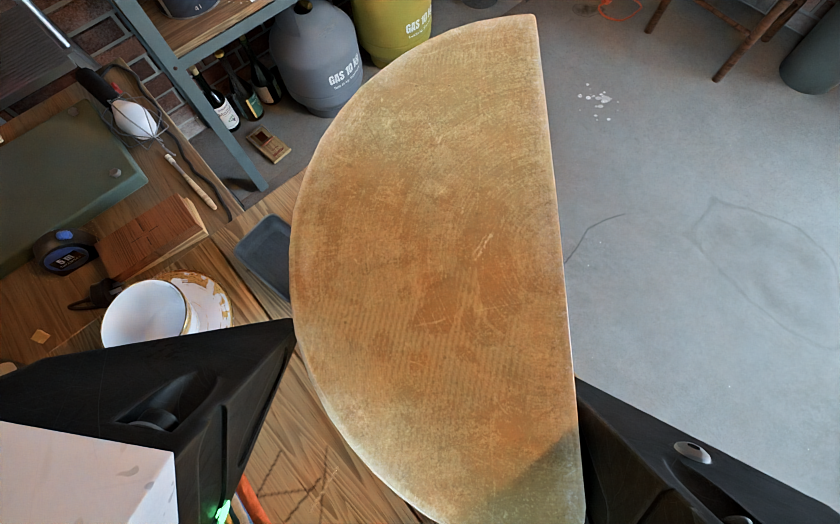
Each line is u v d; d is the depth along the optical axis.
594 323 1.280
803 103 1.546
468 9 1.810
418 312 0.096
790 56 1.554
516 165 0.103
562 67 1.664
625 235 1.383
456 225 0.100
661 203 1.421
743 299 1.286
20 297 0.629
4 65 0.869
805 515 0.066
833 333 1.236
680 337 1.252
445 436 0.091
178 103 1.478
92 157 0.683
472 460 0.090
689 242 1.363
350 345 0.096
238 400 0.070
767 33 1.638
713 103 1.565
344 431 0.093
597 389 0.107
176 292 0.398
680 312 1.280
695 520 0.060
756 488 0.071
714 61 1.639
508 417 0.091
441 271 0.098
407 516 0.363
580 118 1.568
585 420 0.094
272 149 1.564
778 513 0.065
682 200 1.421
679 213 1.404
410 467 0.090
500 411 0.092
